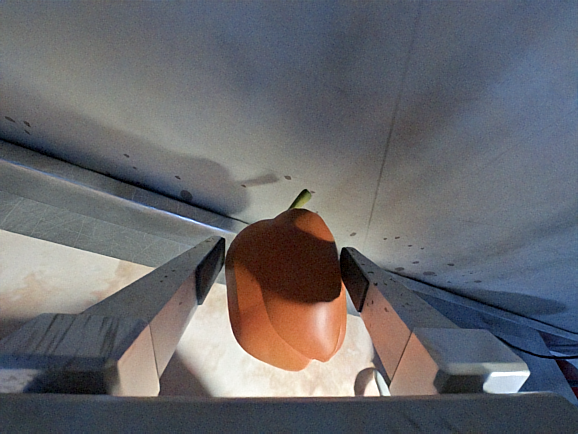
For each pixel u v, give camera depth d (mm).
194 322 201
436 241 212
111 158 167
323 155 141
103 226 213
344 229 214
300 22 87
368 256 258
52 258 179
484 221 178
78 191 173
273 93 112
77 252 190
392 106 110
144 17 91
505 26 80
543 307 339
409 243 221
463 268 255
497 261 231
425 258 245
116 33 97
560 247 196
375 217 191
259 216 212
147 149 155
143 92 119
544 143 116
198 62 103
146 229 217
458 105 106
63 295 170
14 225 181
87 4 89
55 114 138
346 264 97
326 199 178
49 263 177
